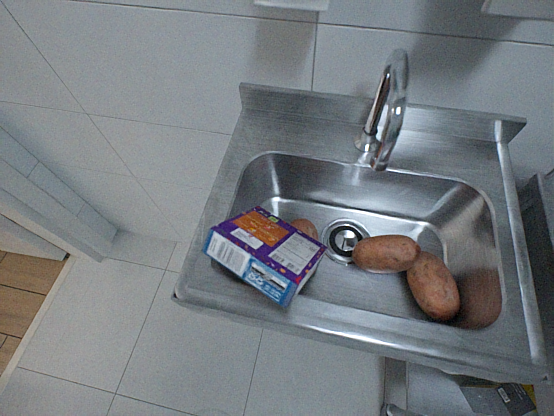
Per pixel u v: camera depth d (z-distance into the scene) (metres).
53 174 1.022
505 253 0.415
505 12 0.274
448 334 0.368
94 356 1.147
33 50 0.570
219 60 0.502
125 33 0.496
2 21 0.528
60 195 1.063
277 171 0.551
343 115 0.528
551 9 0.265
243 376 1.101
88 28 0.503
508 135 0.491
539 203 0.463
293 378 1.093
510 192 0.459
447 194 0.506
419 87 0.468
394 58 0.326
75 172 0.980
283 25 0.430
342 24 0.412
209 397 1.072
